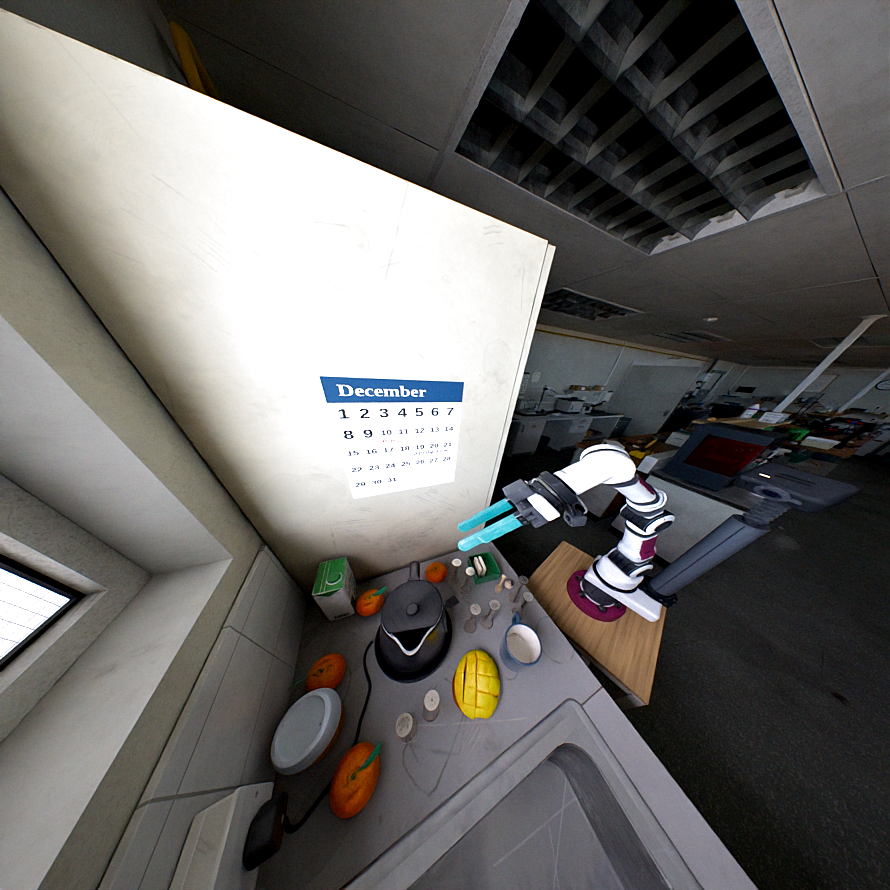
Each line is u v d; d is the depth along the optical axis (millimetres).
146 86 166
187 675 240
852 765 823
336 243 251
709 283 1416
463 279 322
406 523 586
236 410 301
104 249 196
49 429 195
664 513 404
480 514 336
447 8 402
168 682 220
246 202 212
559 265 1325
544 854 357
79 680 210
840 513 2560
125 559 279
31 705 191
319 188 225
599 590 649
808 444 2769
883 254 1002
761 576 1622
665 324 2515
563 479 283
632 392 4375
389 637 383
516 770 353
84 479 223
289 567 505
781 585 1560
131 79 163
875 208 762
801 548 1942
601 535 1921
